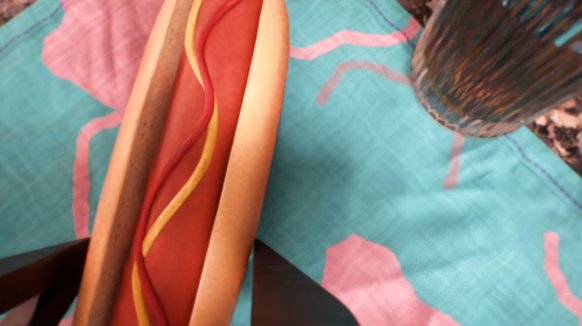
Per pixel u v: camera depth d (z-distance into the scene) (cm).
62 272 12.8
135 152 13.2
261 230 15.7
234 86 13.7
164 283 12.3
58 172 16.2
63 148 16.4
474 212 15.7
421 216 15.7
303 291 9.5
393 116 16.4
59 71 16.9
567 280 15.2
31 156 16.3
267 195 15.9
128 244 13.5
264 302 9.0
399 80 16.6
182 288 12.5
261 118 13.5
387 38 16.9
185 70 13.7
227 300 12.8
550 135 16.3
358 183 16.0
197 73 13.4
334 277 15.4
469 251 15.4
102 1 17.4
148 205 12.8
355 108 16.5
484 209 15.7
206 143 13.1
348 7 17.2
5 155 16.4
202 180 13.0
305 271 15.4
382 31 17.0
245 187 13.1
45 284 12.1
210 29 13.6
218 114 13.3
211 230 13.2
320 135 16.3
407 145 16.2
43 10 17.4
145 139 13.6
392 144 16.2
